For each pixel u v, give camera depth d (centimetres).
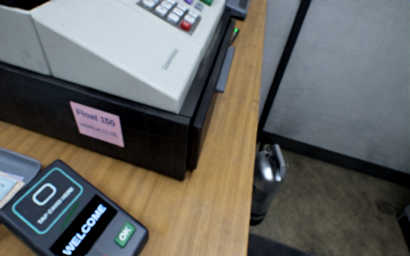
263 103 150.1
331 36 115.6
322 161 165.5
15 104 32.1
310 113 145.0
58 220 23.7
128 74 24.3
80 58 24.8
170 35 31.2
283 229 128.6
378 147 146.3
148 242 27.0
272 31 121.9
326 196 146.2
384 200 149.2
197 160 31.1
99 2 29.1
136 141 29.6
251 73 54.3
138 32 28.7
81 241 23.1
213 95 33.5
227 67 38.9
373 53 115.1
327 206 141.5
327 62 123.7
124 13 29.9
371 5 103.7
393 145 142.6
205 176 33.9
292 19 115.9
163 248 26.7
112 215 25.3
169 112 26.3
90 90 27.3
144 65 25.5
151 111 26.0
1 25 25.1
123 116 27.4
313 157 165.7
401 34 107.1
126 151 31.6
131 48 26.3
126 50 25.8
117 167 33.2
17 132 35.3
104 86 26.4
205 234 28.3
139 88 25.1
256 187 107.3
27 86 29.0
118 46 25.6
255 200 112.4
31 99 30.4
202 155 36.4
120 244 23.7
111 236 24.2
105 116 28.2
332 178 156.3
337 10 108.4
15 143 34.0
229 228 29.2
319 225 132.6
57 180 25.9
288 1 111.6
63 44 24.3
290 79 135.2
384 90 124.3
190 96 28.6
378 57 115.5
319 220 134.7
